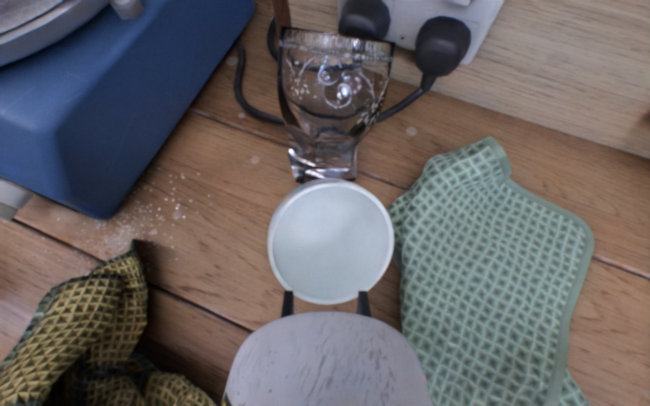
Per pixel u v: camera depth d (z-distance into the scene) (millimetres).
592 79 235
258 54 325
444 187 236
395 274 243
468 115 295
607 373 217
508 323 221
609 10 194
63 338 173
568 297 232
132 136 235
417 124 292
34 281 244
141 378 200
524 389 200
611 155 278
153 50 225
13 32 178
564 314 228
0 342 229
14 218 277
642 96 231
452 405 204
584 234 250
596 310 232
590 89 242
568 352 222
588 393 213
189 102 281
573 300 232
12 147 191
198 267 246
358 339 112
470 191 248
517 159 278
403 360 112
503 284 231
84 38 200
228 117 297
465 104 299
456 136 287
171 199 268
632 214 258
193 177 275
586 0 194
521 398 199
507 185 262
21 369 155
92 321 185
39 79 188
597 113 257
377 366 104
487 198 256
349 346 108
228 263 247
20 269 248
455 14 223
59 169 194
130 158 241
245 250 251
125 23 205
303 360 104
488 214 254
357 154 281
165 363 222
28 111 180
